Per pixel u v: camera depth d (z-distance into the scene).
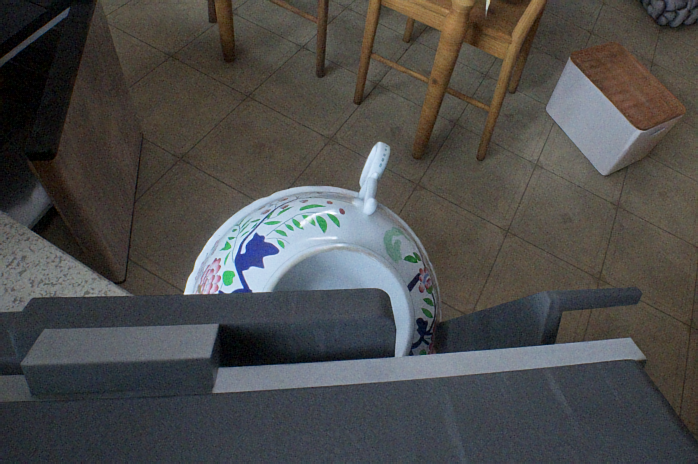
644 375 0.073
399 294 0.157
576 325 1.355
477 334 0.130
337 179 1.459
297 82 1.647
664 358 1.355
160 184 1.319
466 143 1.657
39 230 1.170
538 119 1.807
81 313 0.067
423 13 1.328
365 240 0.174
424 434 0.060
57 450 0.053
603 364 0.074
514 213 1.532
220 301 0.072
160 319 0.068
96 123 0.997
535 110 1.832
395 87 1.737
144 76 1.519
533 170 1.655
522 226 1.510
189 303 0.071
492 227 1.483
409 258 0.181
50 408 0.057
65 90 0.852
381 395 0.065
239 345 0.070
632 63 1.709
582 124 1.703
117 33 1.598
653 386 0.071
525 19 1.222
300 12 1.536
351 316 0.072
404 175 1.522
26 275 0.258
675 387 1.311
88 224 0.939
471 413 0.064
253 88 1.589
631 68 1.696
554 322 0.091
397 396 0.065
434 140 1.633
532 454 0.059
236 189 1.364
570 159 1.725
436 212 1.470
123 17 1.646
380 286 0.159
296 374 0.068
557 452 0.059
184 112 1.474
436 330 0.178
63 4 0.993
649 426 0.064
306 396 0.064
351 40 1.830
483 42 1.320
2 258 0.260
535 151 1.708
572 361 0.075
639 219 1.635
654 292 1.477
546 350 0.077
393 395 0.065
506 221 1.508
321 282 0.156
